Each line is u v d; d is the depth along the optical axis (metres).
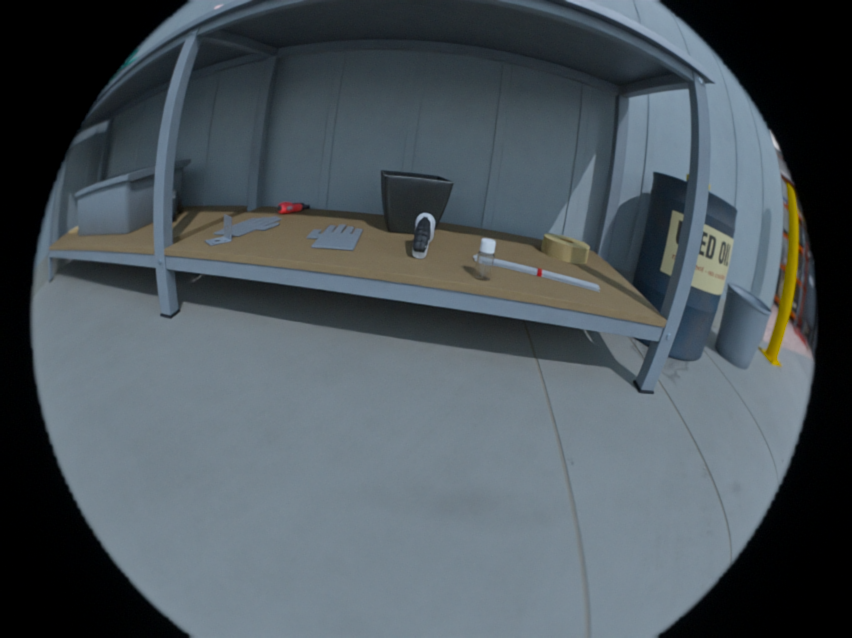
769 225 1.087
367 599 0.340
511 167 1.232
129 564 0.216
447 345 0.940
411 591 0.360
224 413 0.599
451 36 0.907
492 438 0.650
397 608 0.332
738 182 1.055
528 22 0.651
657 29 0.808
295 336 0.885
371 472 0.547
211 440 0.530
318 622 0.290
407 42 0.993
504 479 0.560
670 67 0.492
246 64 1.097
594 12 0.446
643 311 0.765
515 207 1.291
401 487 0.527
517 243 1.159
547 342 1.019
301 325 0.938
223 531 0.379
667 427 0.692
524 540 0.446
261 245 0.847
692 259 0.669
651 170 1.152
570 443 0.647
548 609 0.327
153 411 0.543
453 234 1.143
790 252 0.892
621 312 0.743
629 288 0.916
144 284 1.035
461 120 1.179
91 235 0.920
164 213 0.746
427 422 0.674
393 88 1.145
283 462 0.530
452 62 1.083
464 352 0.919
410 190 0.989
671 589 0.291
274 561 0.362
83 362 0.576
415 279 0.759
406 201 1.006
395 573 0.384
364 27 0.852
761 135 0.846
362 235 1.007
